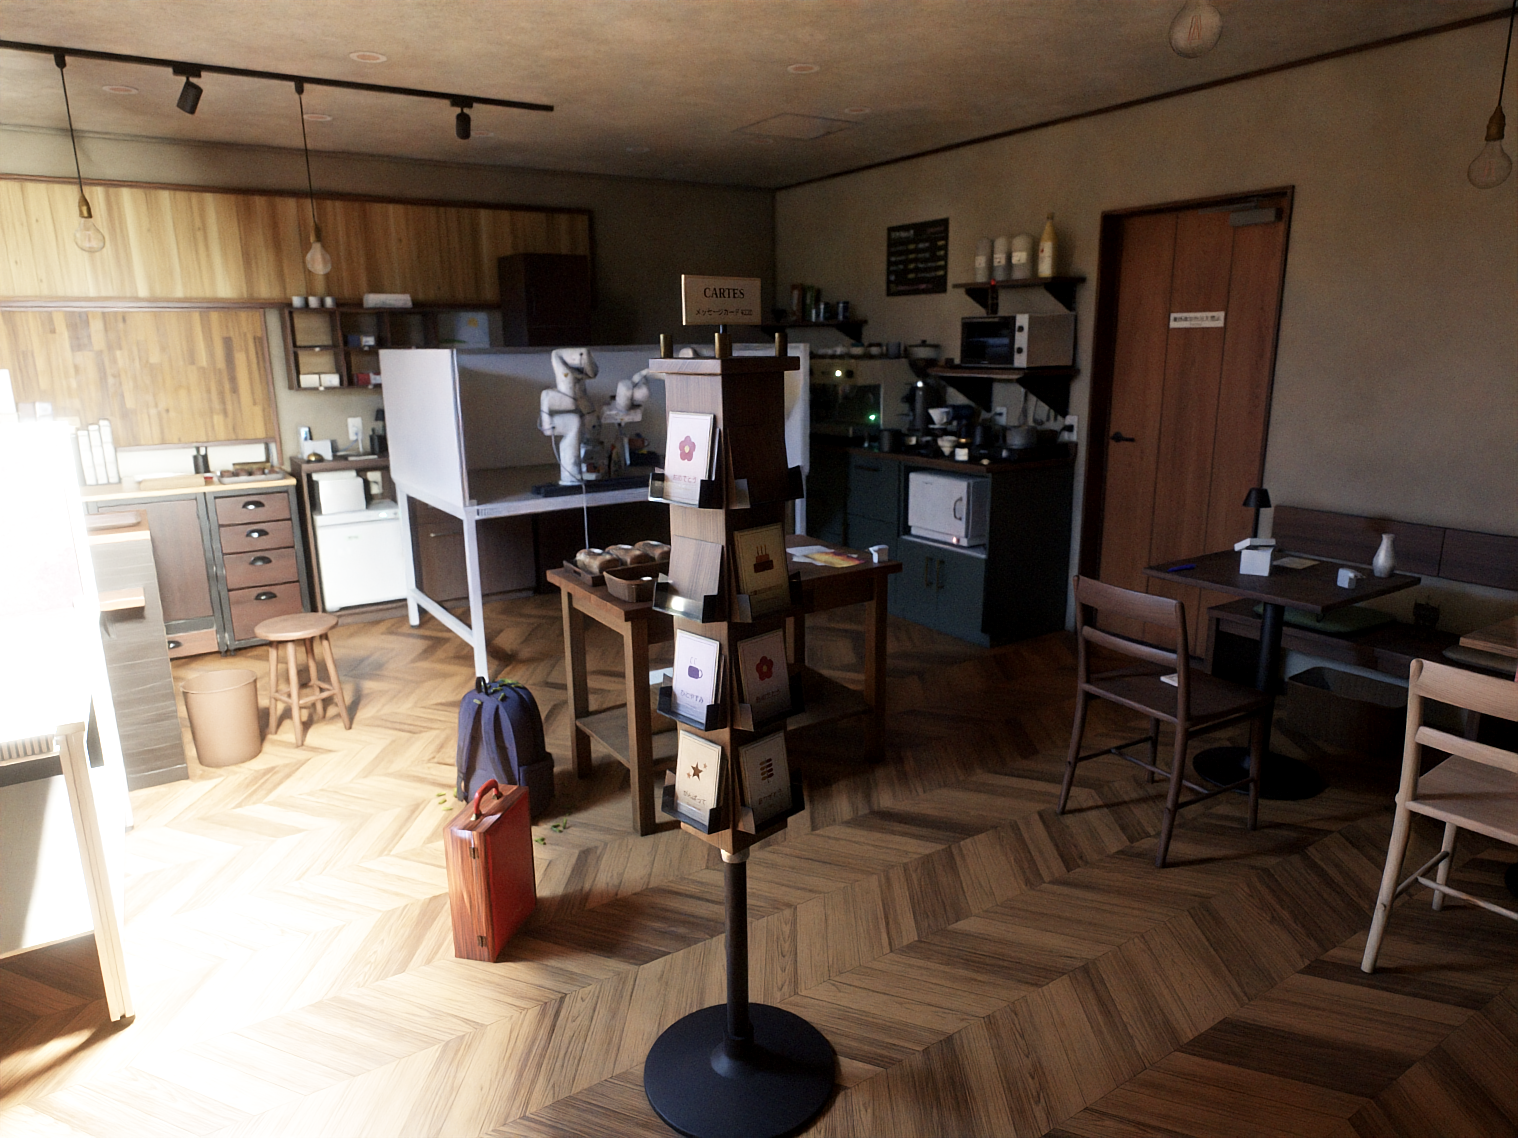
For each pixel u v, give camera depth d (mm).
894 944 2442
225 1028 2176
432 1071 2039
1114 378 4716
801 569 3240
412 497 5295
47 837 2562
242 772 3481
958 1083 1985
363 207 5291
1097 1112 1906
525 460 5442
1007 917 2549
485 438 5292
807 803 3189
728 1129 1856
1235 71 3830
